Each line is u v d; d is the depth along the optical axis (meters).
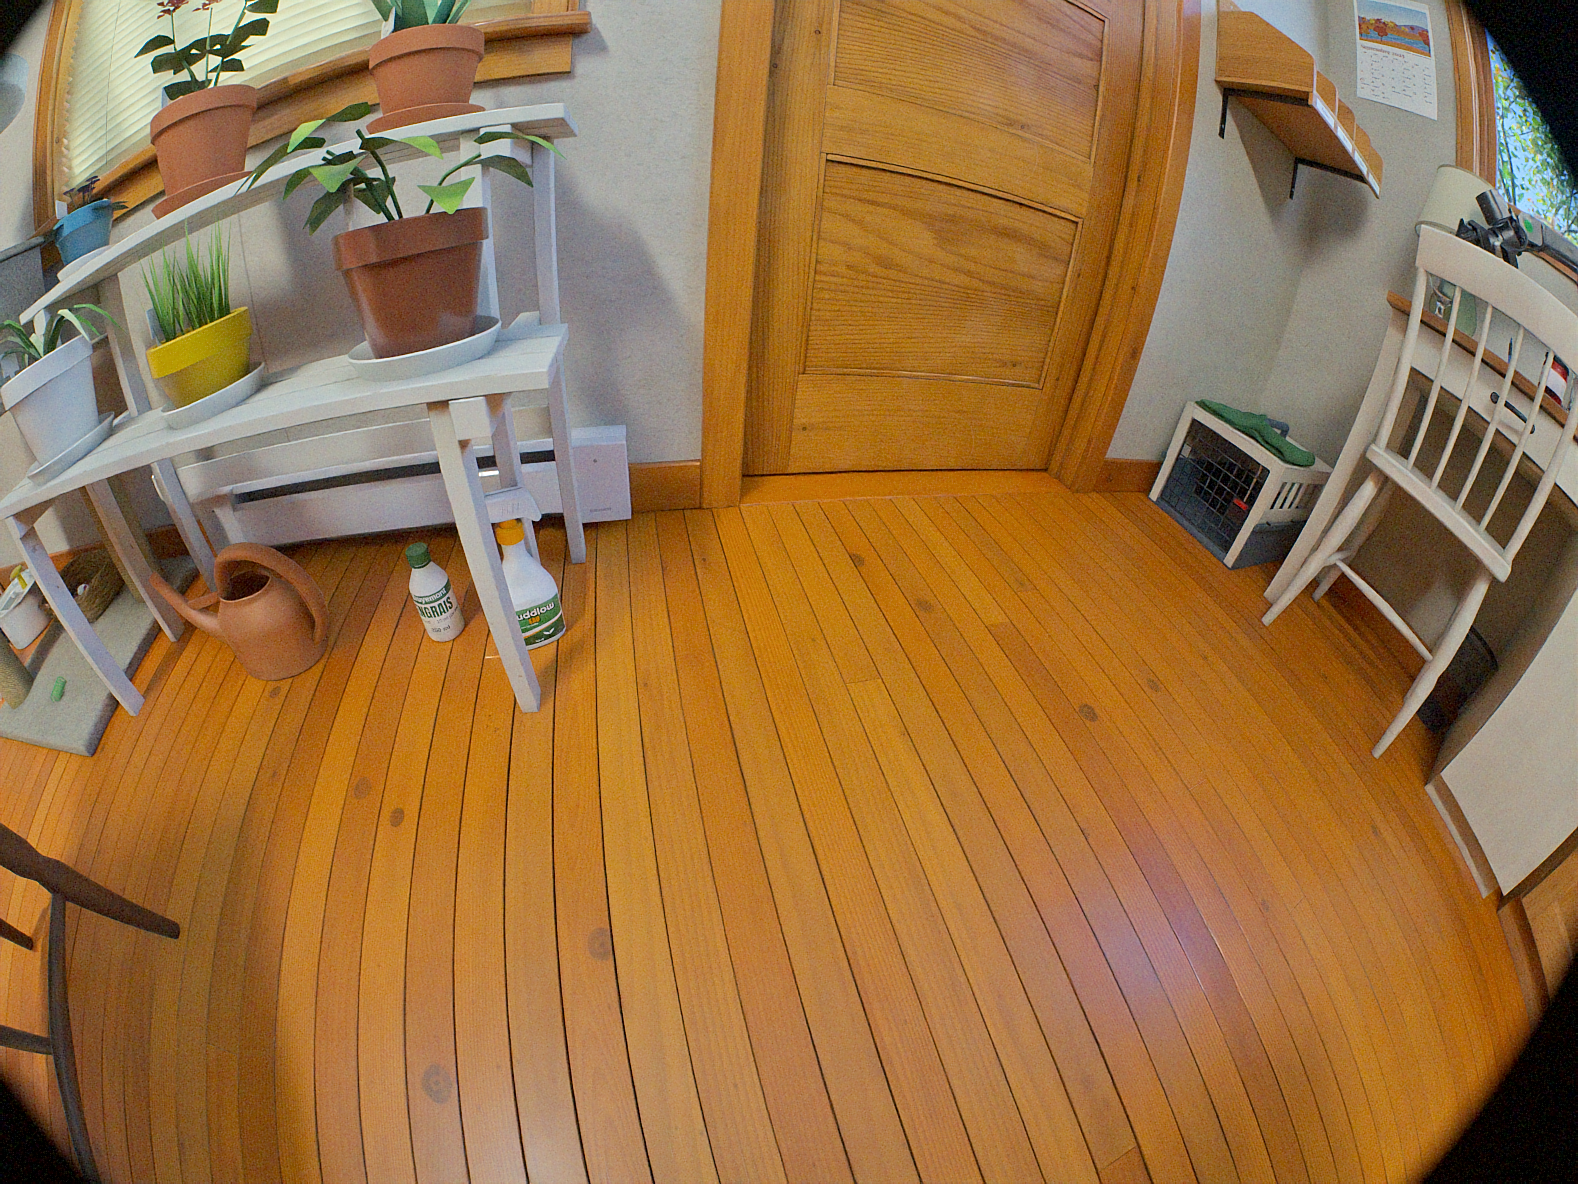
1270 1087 0.182
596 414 0.810
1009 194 0.763
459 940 0.365
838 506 0.992
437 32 0.268
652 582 0.785
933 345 0.949
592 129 0.539
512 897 0.409
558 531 0.873
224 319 0.279
